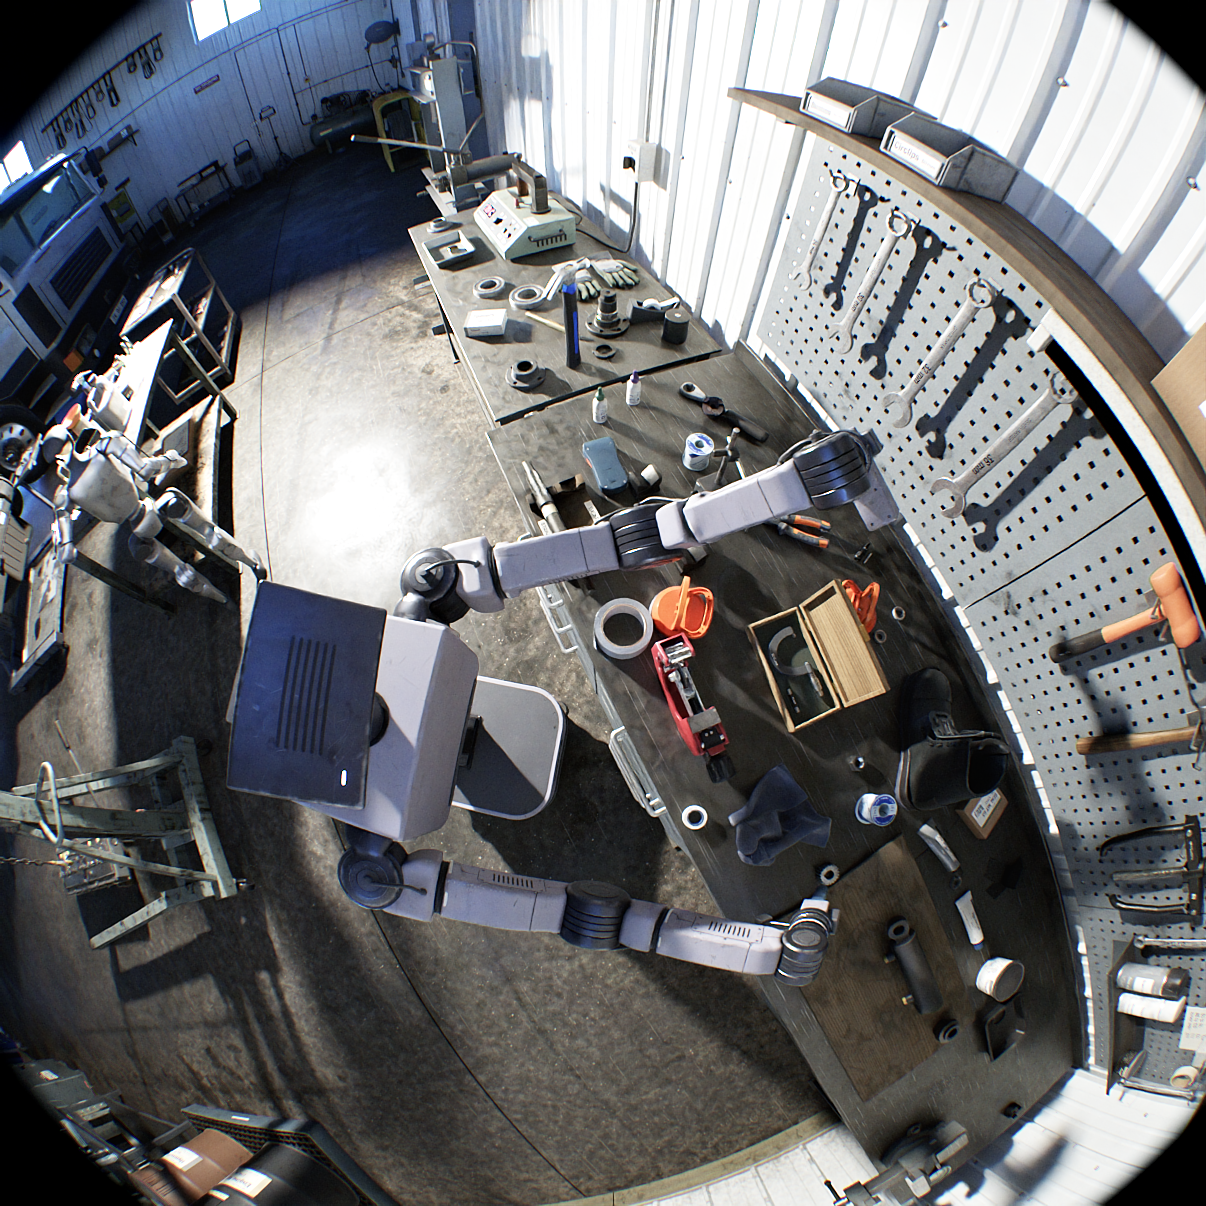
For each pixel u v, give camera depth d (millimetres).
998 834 804
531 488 996
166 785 1390
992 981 622
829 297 812
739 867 797
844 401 940
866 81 409
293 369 2377
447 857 1556
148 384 1282
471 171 1527
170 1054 877
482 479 2097
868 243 643
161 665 1711
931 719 809
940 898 760
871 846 808
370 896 512
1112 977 379
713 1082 1238
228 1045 1044
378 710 544
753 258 1014
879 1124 532
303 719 349
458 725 699
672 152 969
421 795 568
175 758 1340
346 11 2028
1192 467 205
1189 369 182
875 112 337
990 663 821
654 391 1163
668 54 695
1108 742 523
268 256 3017
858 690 849
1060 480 529
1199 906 245
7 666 1320
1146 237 204
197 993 1132
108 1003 866
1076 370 328
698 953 547
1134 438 281
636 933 575
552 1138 1097
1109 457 424
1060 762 671
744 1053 1292
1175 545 275
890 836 814
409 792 532
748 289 1080
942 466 767
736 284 1133
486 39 1277
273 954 1314
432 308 2546
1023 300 440
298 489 2065
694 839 815
